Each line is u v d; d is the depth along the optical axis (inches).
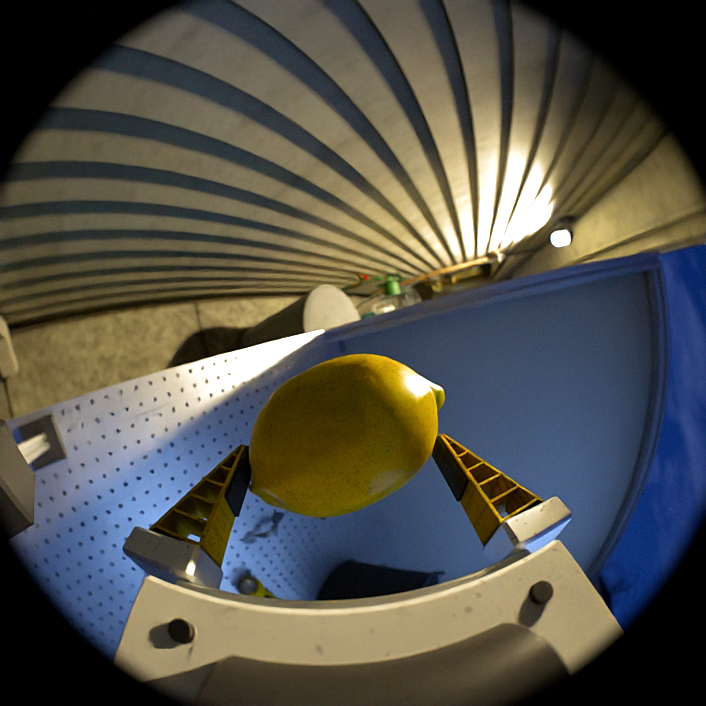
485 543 2.21
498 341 18.71
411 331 22.84
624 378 12.05
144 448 9.43
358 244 44.31
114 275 20.37
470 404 21.17
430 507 25.88
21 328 12.03
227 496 2.65
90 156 5.19
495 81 7.67
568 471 16.13
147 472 9.13
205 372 14.09
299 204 24.50
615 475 12.62
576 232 41.15
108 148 5.83
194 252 26.58
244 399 16.38
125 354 30.90
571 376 15.38
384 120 13.29
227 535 2.40
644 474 9.48
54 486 3.95
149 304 36.11
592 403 14.34
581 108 6.51
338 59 6.76
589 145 11.32
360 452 2.78
